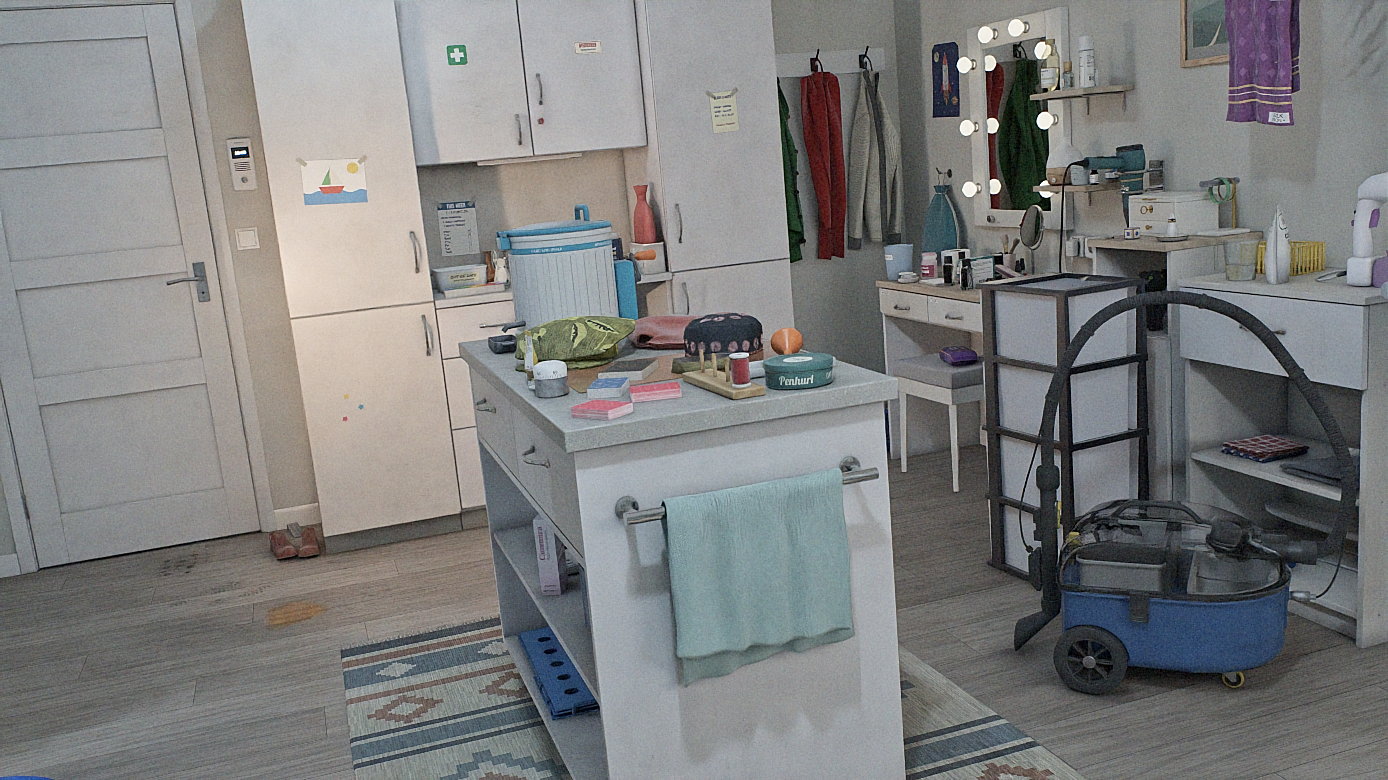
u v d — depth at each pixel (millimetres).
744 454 2066
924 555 3858
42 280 4411
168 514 4681
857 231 5352
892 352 4954
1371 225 2891
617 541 2015
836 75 5299
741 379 2067
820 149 5209
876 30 5327
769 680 2152
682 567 1962
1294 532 3521
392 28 4169
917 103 5263
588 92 4568
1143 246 3486
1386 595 2933
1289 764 2452
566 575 2677
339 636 3616
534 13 4457
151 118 4456
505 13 4422
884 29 5339
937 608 3419
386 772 2748
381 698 3145
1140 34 3877
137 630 3822
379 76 4180
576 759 2503
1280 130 3397
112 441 4587
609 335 2549
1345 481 2668
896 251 4781
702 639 1992
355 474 4369
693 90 4555
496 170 4874
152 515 4663
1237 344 3154
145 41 4409
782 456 2090
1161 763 2500
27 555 4526
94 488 4592
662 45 4489
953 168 5062
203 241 4567
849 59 5288
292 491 4819
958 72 4916
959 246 5016
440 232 4839
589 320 2592
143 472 4641
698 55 4540
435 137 4411
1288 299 2970
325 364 4274
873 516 2169
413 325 4352
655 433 1985
